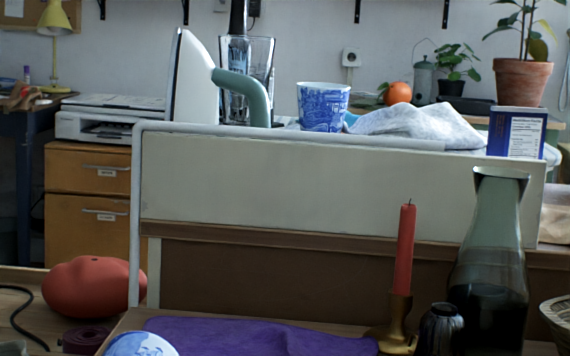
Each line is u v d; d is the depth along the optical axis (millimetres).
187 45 1099
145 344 760
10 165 3403
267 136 1045
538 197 1034
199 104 1096
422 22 3166
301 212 1060
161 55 3266
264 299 1095
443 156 1032
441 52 3184
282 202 1059
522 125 1122
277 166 1051
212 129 1048
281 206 1061
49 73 3314
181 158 1058
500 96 2938
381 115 1279
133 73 3289
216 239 1075
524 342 1027
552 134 2793
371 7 3169
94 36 3271
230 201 1064
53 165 2890
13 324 1389
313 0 3180
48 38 3286
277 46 3225
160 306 1108
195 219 1073
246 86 1102
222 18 3220
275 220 1065
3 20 3272
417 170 1038
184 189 1066
